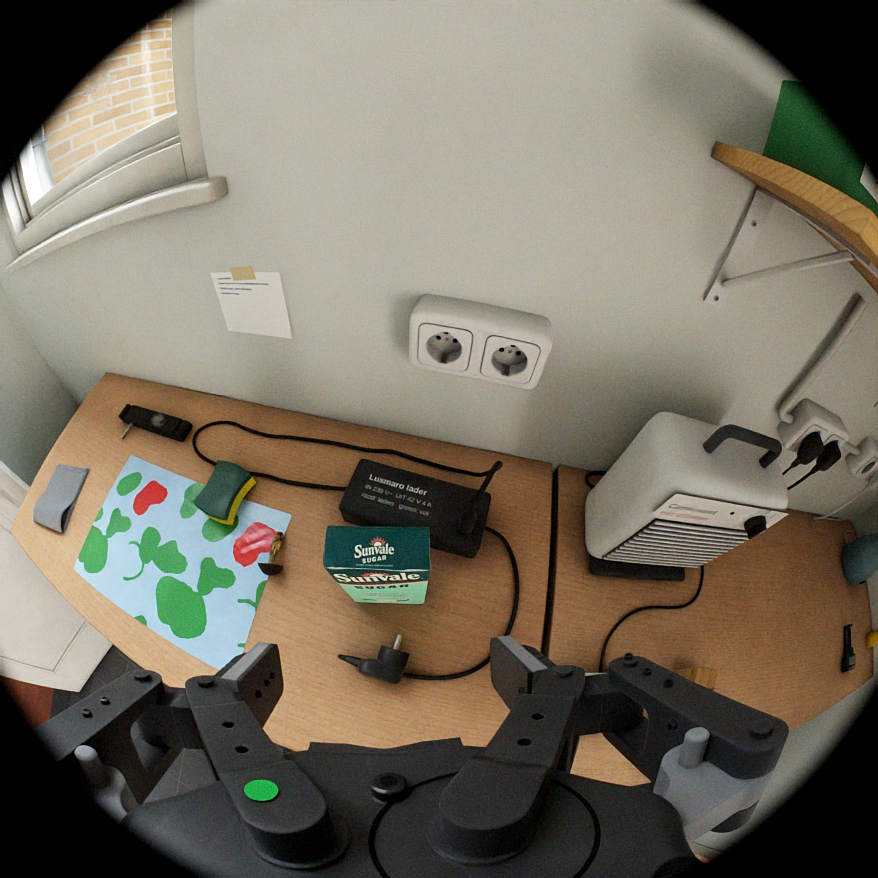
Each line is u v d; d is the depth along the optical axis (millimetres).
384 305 378
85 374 657
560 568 444
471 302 352
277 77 171
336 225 304
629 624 392
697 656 352
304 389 527
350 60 164
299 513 465
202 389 586
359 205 284
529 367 358
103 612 311
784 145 90
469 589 421
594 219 253
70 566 333
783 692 276
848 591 365
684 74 115
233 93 178
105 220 257
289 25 126
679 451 286
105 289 396
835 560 423
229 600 374
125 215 257
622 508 354
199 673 304
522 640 382
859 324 191
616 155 199
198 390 592
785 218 169
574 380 410
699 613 394
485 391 458
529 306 344
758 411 360
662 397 394
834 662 272
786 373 297
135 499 435
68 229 274
